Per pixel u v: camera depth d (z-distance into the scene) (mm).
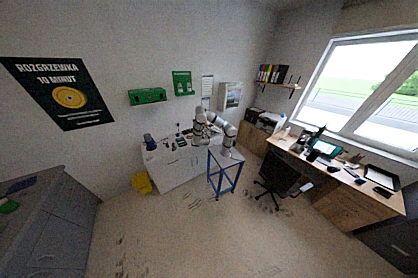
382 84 1207
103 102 1053
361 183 1146
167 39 1092
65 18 711
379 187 1059
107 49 897
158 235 1310
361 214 1146
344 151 1488
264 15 1558
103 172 1415
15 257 612
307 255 1171
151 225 1395
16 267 602
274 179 1306
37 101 815
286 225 1415
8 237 617
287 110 2049
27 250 670
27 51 693
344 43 1340
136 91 1029
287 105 2022
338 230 1362
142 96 1012
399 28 961
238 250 1210
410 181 1161
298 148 1558
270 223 1436
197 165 1811
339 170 1297
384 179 1211
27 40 673
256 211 1563
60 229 905
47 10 661
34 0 621
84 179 1321
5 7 585
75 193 1189
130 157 1531
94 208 1390
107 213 1490
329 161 1441
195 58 1344
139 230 1345
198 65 1411
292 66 1768
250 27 1535
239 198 1726
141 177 1620
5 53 653
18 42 659
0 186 886
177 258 1148
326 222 1439
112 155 1374
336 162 1448
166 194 1758
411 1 883
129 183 1747
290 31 1641
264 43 1835
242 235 1327
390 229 1043
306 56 1585
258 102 2519
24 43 673
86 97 965
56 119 923
